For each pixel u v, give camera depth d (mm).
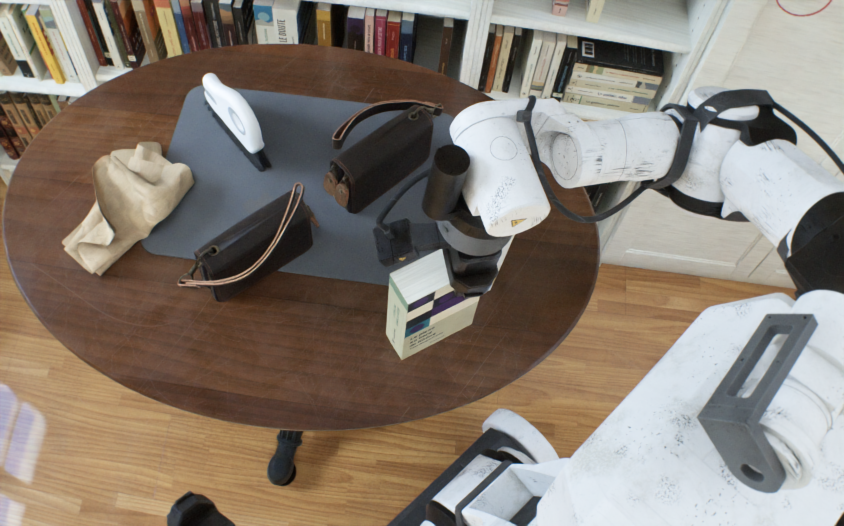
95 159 1253
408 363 1128
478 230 824
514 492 1117
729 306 606
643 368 1961
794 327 439
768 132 783
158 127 1289
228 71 1352
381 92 1349
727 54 1331
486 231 824
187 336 1124
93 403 1826
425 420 1867
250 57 1369
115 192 1165
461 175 746
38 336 1892
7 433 1771
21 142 1927
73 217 1201
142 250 1183
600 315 2022
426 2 1373
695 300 2059
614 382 1939
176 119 1299
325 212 1229
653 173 835
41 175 1233
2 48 1636
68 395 1829
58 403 1818
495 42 1445
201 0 1445
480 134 767
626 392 1929
